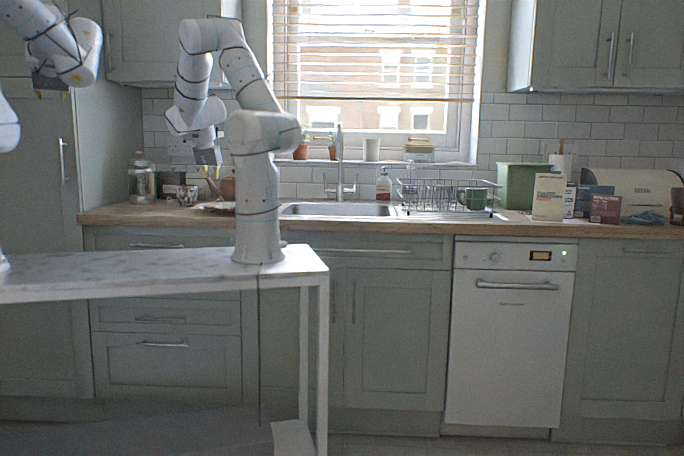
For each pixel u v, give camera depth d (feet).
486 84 7.568
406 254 6.162
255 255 4.629
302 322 5.595
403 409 6.496
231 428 5.049
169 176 7.497
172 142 7.780
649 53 6.403
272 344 6.441
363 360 6.428
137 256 4.845
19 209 6.255
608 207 5.990
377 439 6.688
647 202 6.622
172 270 4.370
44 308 6.473
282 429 5.622
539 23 6.370
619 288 6.126
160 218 6.048
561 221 6.095
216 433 4.959
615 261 6.070
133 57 6.677
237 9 7.282
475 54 7.986
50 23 4.464
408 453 6.403
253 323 6.374
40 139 6.089
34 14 4.331
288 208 7.098
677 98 7.468
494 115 7.620
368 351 6.403
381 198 7.489
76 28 4.944
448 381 6.352
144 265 4.519
